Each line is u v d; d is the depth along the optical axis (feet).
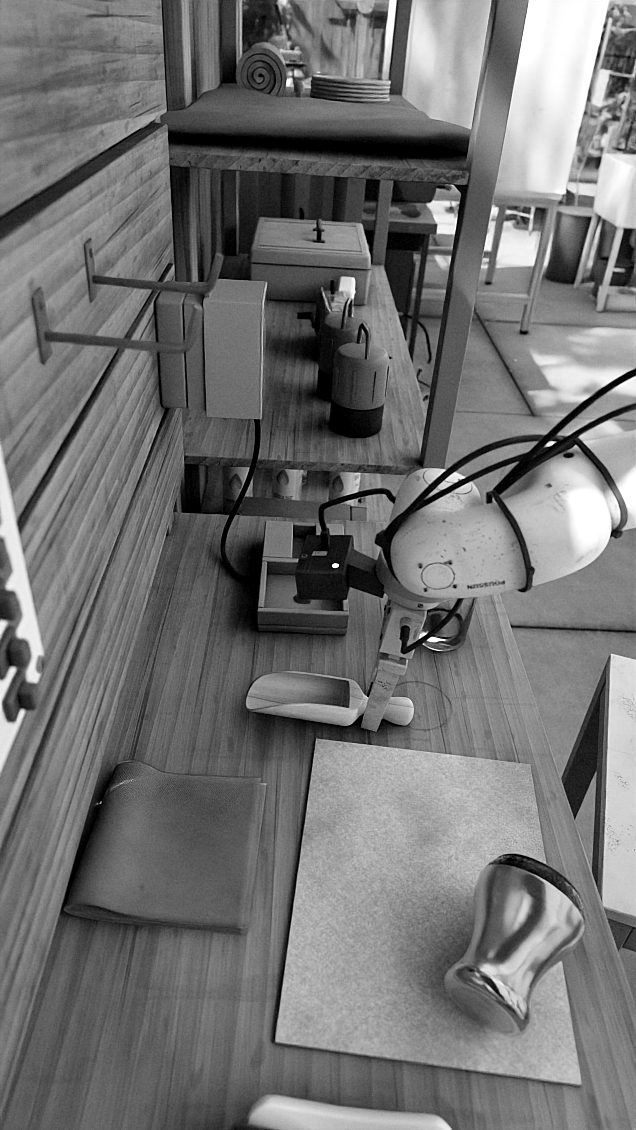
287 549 3.270
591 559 1.907
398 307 10.752
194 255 4.833
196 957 1.944
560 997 1.906
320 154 3.065
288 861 2.181
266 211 7.223
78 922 2.000
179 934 1.990
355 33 35.276
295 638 2.969
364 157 3.071
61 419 1.595
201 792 2.333
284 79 4.770
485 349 14.020
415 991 1.897
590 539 1.854
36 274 1.404
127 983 1.882
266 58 4.699
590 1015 1.886
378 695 2.445
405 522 1.999
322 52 35.698
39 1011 1.818
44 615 1.539
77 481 1.735
